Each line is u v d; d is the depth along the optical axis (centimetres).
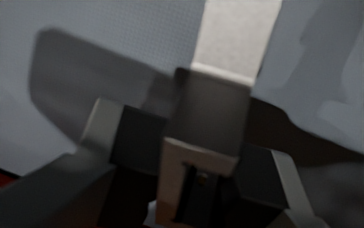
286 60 9.7
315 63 9.5
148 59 10.7
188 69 10.5
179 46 10.2
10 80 12.4
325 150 10.8
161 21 10.0
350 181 11.1
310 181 11.5
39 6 10.7
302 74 9.8
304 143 10.8
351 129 10.2
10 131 13.7
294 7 8.9
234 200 5.1
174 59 10.5
